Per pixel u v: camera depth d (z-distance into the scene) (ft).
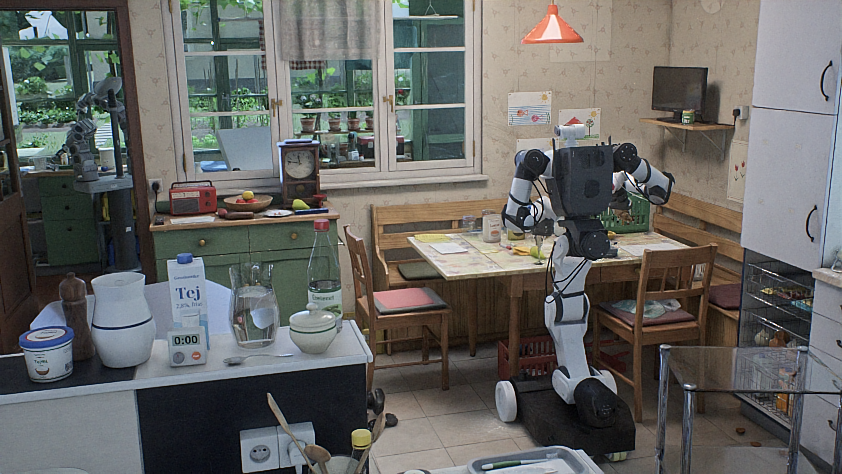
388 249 17.200
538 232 13.063
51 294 20.720
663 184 12.235
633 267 13.886
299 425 5.420
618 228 15.391
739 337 13.135
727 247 15.948
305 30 15.643
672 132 17.885
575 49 17.228
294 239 15.245
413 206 16.962
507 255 14.045
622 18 17.333
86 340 5.446
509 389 13.093
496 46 16.788
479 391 14.502
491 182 17.435
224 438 5.351
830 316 11.000
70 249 22.172
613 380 13.453
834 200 11.019
